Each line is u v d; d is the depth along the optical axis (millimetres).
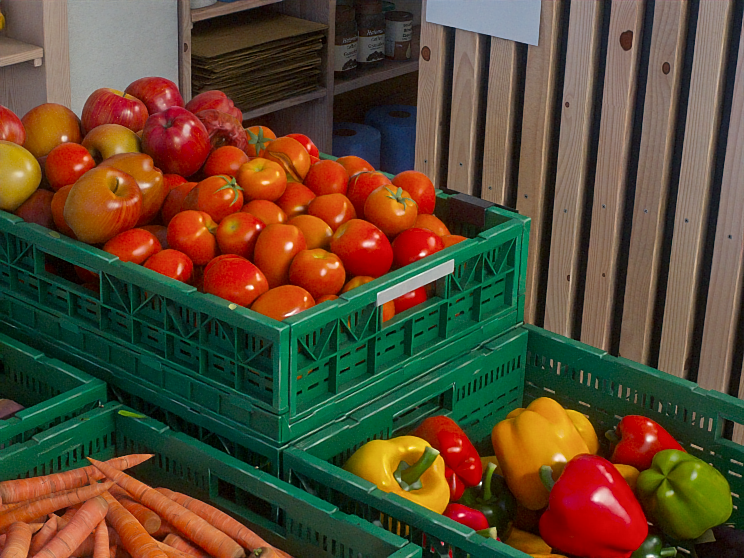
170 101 1943
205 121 1852
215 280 1542
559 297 2489
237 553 1454
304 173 1779
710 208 2301
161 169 1804
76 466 1606
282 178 1727
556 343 1769
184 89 3554
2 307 1765
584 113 2362
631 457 1654
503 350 1757
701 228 2294
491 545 1383
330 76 3925
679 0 2208
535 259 2500
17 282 1745
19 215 1729
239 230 1639
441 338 1699
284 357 1493
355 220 1624
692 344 2379
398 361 1645
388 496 1451
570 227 2437
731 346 2322
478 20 2436
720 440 1672
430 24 2502
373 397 1623
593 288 2442
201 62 3580
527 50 2429
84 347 1685
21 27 3247
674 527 1602
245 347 1535
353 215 1710
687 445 1694
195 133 1795
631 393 1723
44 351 1731
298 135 1905
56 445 1576
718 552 1620
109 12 3337
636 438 1657
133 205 1640
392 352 1646
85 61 3324
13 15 3253
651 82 2274
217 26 3791
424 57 2528
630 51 2282
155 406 1635
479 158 2548
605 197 2381
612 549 1522
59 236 1663
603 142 2355
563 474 1528
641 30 2282
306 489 1520
